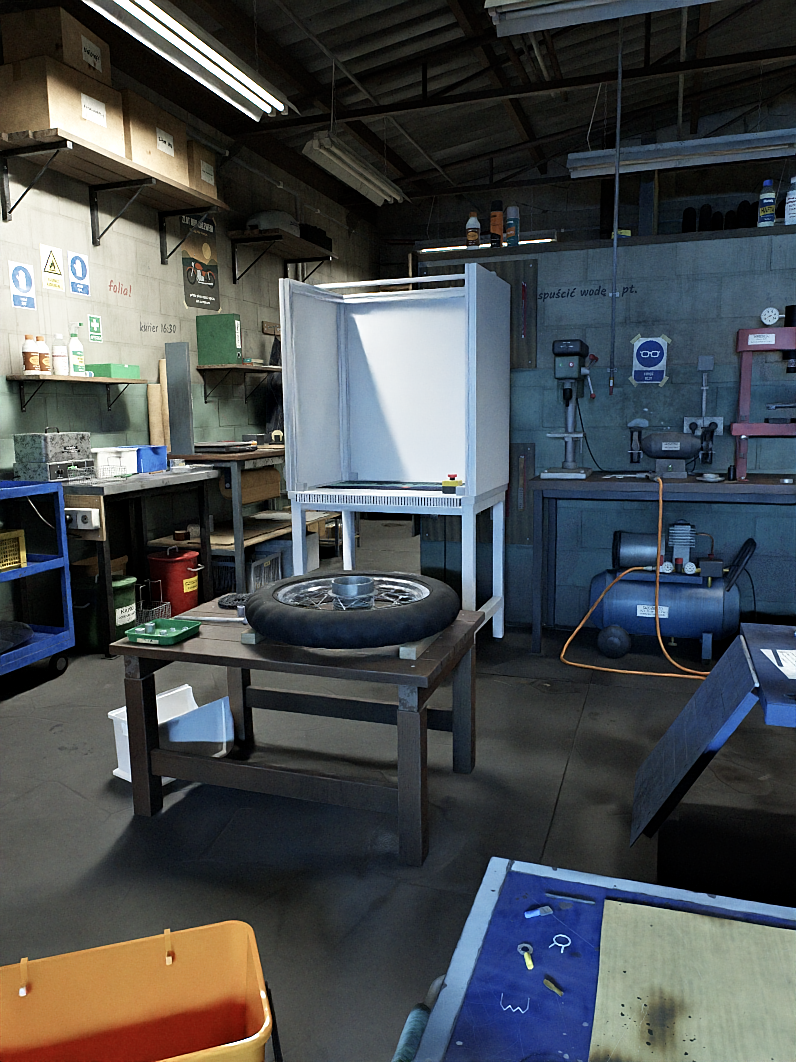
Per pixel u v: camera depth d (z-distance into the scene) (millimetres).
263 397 5986
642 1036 489
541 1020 509
